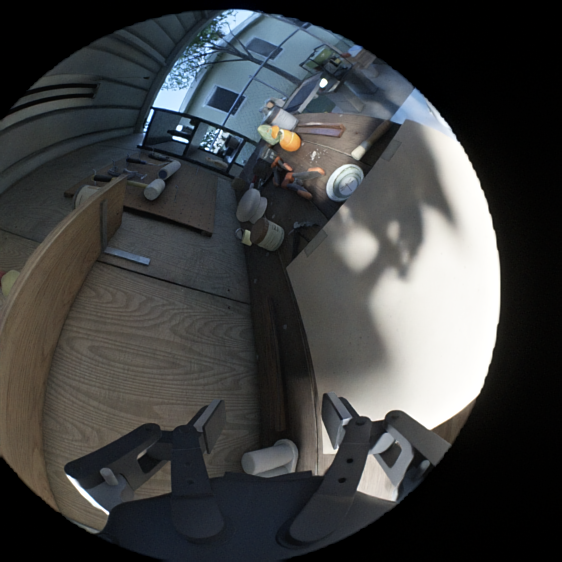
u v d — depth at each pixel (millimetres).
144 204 537
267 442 258
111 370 254
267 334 381
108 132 1039
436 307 63
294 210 412
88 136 806
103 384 231
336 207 275
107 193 286
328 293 200
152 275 420
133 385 258
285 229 435
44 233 307
